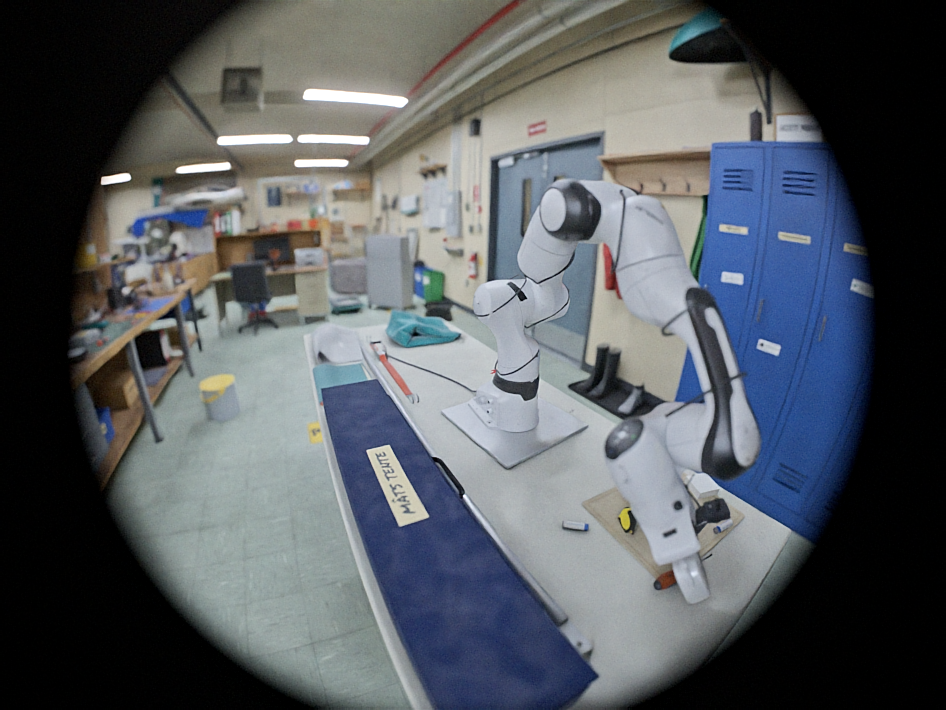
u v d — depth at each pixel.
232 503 1.388
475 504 0.649
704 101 1.703
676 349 2.248
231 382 2.091
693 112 1.794
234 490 1.473
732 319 1.463
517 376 0.854
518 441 0.846
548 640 0.319
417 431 0.857
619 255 0.476
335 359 1.320
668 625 0.372
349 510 0.611
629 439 0.414
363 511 0.519
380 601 0.432
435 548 0.458
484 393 0.953
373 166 9.028
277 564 1.122
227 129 5.107
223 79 2.438
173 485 1.403
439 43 3.008
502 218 4.110
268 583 1.029
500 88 3.568
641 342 2.519
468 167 4.475
